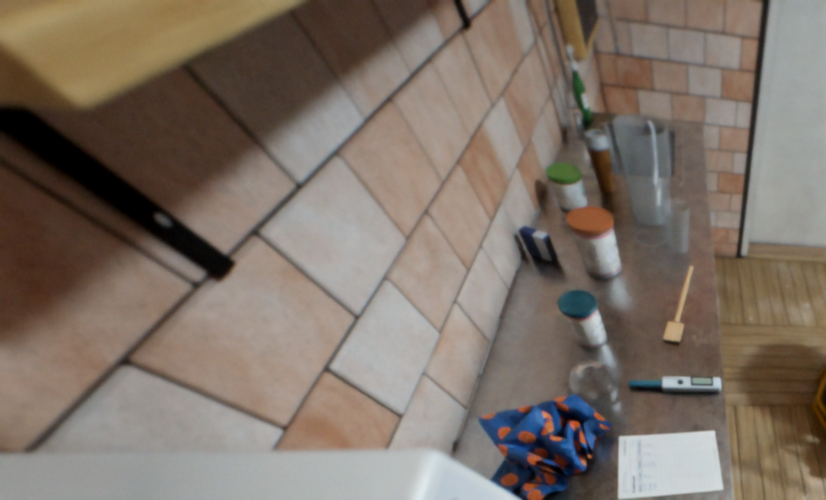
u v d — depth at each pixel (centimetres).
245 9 17.8
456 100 58.2
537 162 88.8
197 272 26.9
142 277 24.2
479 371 62.7
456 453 54.6
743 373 189.6
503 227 71.3
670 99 163.1
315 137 35.7
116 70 13.7
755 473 160.6
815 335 210.5
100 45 13.4
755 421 175.0
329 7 37.6
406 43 47.9
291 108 33.6
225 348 28.4
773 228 241.1
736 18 141.8
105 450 22.5
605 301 74.8
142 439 24.0
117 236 23.4
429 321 50.8
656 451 58.5
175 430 25.5
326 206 36.6
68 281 21.3
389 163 44.6
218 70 28.4
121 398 23.2
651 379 65.9
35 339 20.2
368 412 40.8
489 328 65.4
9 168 19.8
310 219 35.0
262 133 31.2
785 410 180.4
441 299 53.2
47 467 16.9
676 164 107.2
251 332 30.1
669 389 63.8
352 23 40.1
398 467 18.8
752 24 143.5
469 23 60.7
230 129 29.1
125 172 23.6
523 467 53.6
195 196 26.9
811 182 215.9
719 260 236.6
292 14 34.1
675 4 137.6
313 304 35.2
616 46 88.9
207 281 27.7
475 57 63.3
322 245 36.0
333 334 37.0
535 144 88.0
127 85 14.0
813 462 166.9
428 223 51.1
